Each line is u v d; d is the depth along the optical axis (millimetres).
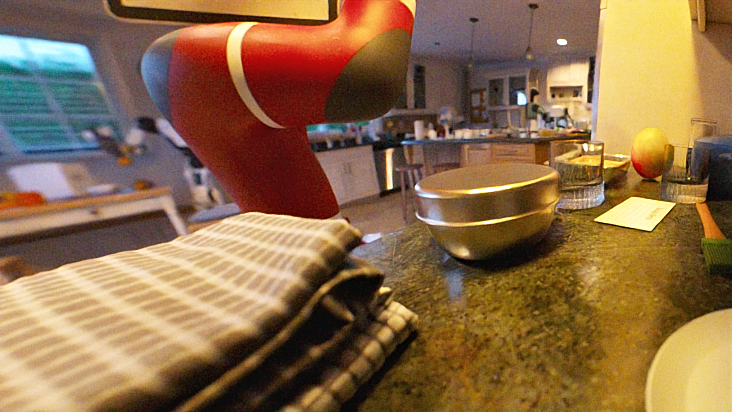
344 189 2134
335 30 146
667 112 715
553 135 2397
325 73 147
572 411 96
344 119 194
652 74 681
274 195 159
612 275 209
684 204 427
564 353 127
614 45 660
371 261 158
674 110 711
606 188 483
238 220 54
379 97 214
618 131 748
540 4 2116
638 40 649
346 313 64
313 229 62
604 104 724
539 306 159
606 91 710
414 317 108
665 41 644
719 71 660
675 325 161
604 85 704
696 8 542
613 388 111
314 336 52
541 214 220
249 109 103
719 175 491
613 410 100
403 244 197
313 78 139
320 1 146
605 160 622
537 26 2725
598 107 728
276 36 101
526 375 108
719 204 448
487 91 4308
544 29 2859
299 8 132
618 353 133
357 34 164
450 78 3835
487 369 105
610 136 755
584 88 4126
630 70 682
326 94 157
